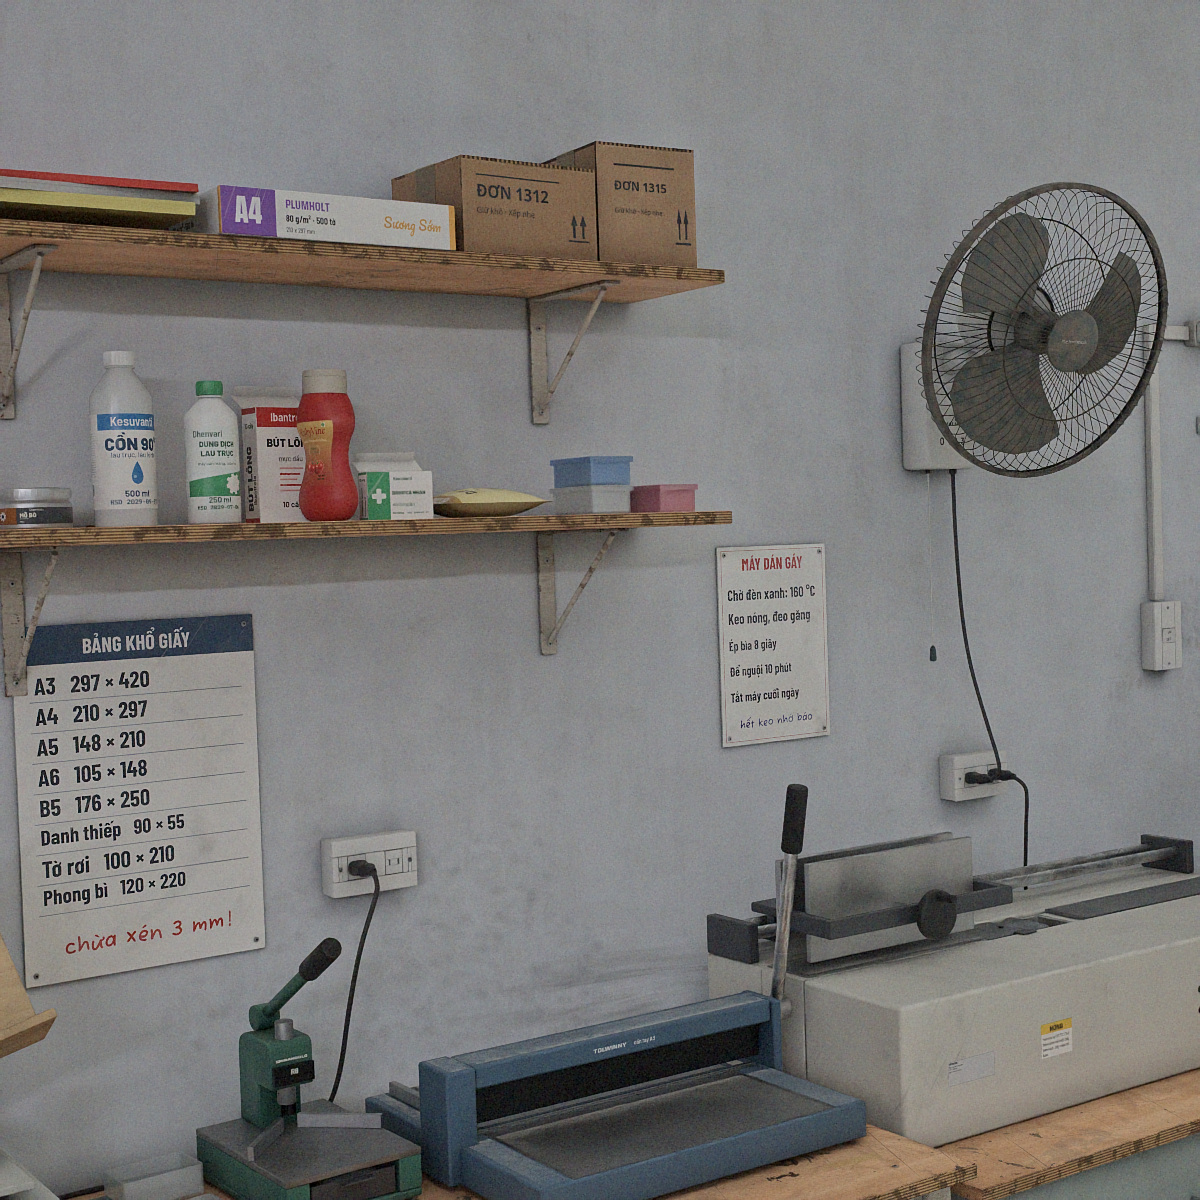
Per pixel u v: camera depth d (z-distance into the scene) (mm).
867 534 2841
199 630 2213
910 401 2855
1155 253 2713
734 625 2685
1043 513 3067
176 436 2199
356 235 2086
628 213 2346
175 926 2200
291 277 2214
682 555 2636
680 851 2639
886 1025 2279
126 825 2164
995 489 3001
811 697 2772
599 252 2325
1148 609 3196
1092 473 3136
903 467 2883
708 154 2655
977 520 2978
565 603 2521
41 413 2106
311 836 2306
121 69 2156
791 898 2357
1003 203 2573
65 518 1970
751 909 2624
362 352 2339
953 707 2951
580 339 2401
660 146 2605
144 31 2172
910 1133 2267
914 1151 2172
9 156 2083
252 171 2251
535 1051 2154
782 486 2741
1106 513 3157
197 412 2050
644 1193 2017
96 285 2142
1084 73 3112
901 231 2875
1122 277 2640
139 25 2168
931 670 2923
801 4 2752
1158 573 3215
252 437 2169
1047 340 2613
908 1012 2264
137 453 2033
